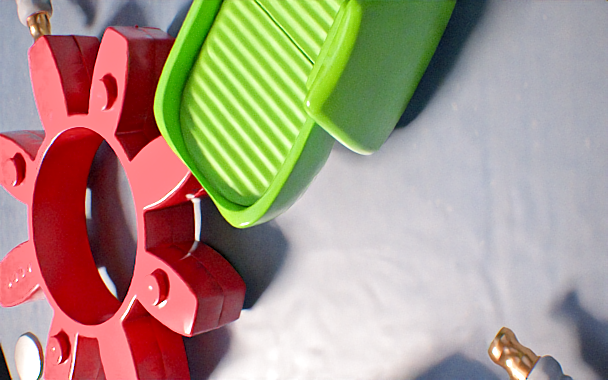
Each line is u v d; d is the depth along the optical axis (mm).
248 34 187
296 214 209
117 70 212
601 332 170
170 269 207
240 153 187
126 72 211
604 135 167
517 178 177
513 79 176
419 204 190
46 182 236
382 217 196
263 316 217
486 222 182
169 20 229
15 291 241
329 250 205
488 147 180
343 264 203
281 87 183
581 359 172
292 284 212
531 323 178
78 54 232
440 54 185
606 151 167
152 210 212
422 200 190
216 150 190
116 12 240
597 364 170
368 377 201
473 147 182
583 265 171
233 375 224
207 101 192
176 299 206
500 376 182
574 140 170
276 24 184
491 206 181
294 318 212
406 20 165
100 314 234
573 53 169
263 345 218
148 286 208
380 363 199
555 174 173
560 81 171
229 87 189
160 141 206
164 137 193
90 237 252
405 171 192
